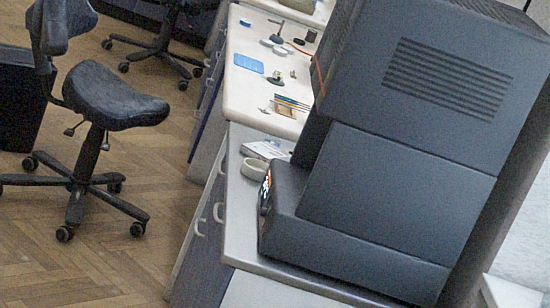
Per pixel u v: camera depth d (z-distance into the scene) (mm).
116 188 4766
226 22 5930
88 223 4443
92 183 4524
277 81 4325
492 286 2749
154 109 4278
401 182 2745
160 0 6495
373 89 2654
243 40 4776
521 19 2820
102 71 4435
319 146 3099
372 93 2657
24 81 4666
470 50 2626
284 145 3731
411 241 2805
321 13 6058
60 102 4355
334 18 2904
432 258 2824
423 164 2729
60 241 4207
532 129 2861
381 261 2823
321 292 2817
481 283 2795
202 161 5206
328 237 2794
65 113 5463
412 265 2830
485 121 2691
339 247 2806
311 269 2828
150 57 6876
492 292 2715
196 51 7397
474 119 2690
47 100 4771
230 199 3113
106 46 6650
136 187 4947
